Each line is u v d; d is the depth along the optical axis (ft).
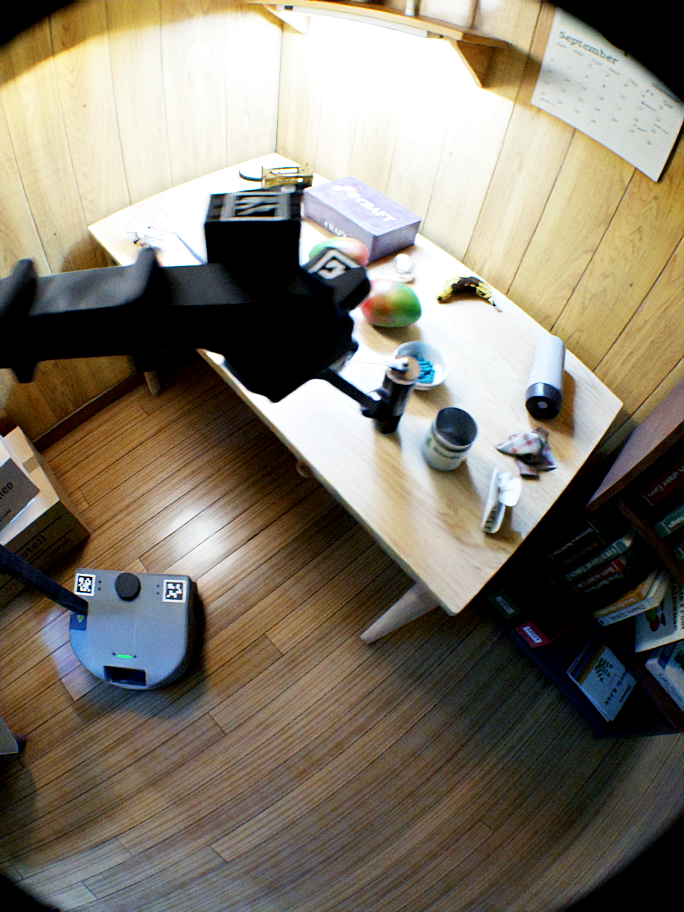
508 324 3.044
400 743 3.852
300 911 2.872
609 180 1.995
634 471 2.115
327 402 2.612
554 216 2.510
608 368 2.878
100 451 5.083
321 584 4.573
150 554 4.587
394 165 3.272
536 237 2.740
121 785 3.428
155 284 0.674
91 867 2.867
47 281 0.668
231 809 3.440
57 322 0.645
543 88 1.853
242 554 4.663
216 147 3.689
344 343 0.970
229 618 4.353
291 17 2.495
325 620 4.409
